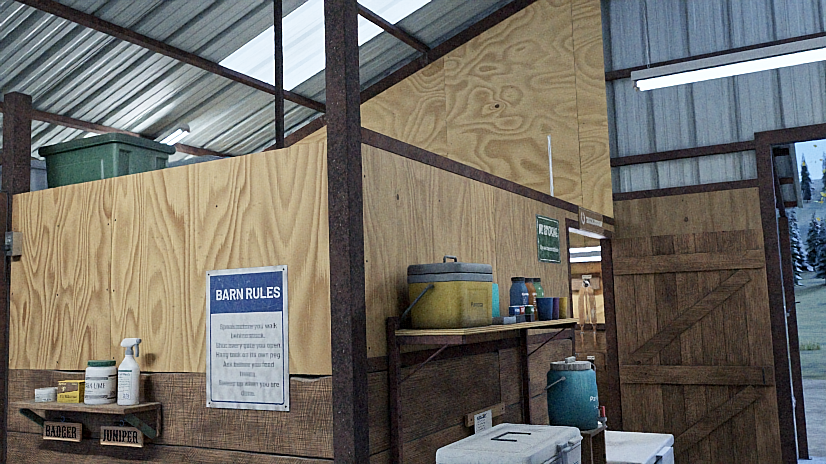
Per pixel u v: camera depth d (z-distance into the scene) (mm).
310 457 2544
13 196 3469
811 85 5291
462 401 3186
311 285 2572
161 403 2891
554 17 6232
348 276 2494
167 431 2864
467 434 3200
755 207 5358
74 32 5118
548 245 4368
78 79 5617
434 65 6775
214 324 2778
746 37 5529
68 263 3233
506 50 6428
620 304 5597
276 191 2681
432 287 2640
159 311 2932
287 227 2644
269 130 7480
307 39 6100
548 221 4404
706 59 3588
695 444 5279
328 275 2539
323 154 2589
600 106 5980
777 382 5201
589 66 6051
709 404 5257
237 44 5855
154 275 2961
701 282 5344
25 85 5485
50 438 3109
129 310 3018
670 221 5644
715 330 5276
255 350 2671
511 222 3872
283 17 5700
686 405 5327
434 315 2643
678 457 5324
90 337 3125
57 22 4933
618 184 5950
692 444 5268
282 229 2654
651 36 5878
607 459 3650
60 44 5189
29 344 3326
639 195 5772
